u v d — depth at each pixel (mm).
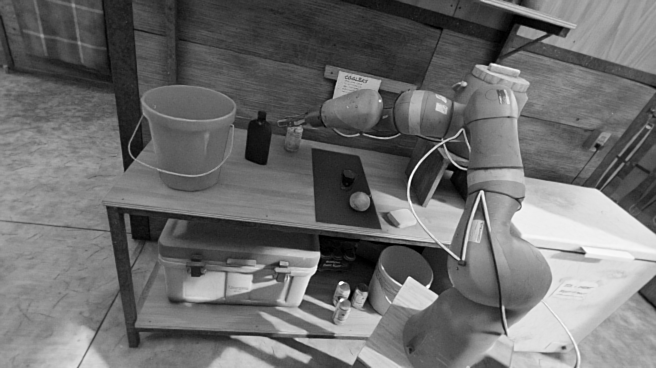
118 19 1210
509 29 1352
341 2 1261
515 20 1325
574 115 1652
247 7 1238
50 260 1579
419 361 883
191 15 1232
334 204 1180
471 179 843
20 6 2605
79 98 2895
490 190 782
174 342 1408
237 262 1226
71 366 1247
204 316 1362
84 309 1430
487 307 805
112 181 2131
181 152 947
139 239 1801
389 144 1636
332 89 1447
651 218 2672
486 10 1331
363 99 1006
